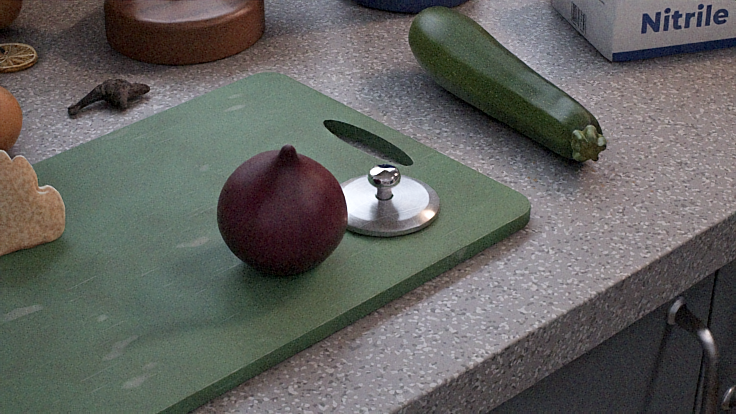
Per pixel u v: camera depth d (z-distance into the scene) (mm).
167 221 872
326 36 1120
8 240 838
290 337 773
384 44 1107
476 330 796
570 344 827
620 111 1014
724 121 1002
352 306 797
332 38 1117
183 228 865
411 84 1049
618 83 1051
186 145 951
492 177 936
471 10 1162
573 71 1068
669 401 1032
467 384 772
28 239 842
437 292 827
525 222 883
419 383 756
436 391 755
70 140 981
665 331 984
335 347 783
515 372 799
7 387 734
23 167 835
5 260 835
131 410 720
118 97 1016
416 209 868
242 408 739
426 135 984
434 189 902
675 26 1077
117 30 1085
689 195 917
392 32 1126
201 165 929
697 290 992
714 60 1086
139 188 905
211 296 805
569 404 935
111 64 1081
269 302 800
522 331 795
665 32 1077
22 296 804
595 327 838
